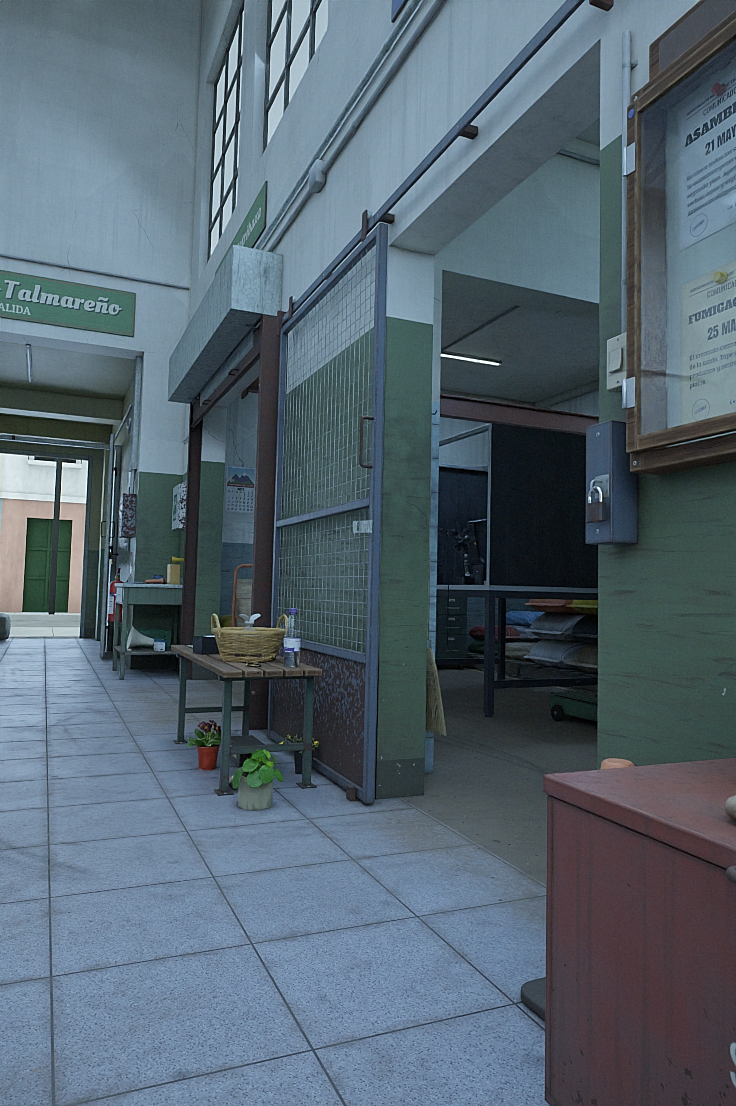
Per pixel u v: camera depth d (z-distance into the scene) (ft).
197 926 5.557
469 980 4.879
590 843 3.355
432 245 9.484
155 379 23.124
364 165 10.414
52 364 24.637
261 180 15.829
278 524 12.587
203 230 22.614
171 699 16.664
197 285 22.531
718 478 4.649
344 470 10.553
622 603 5.366
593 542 5.317
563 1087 3.442
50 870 6.570
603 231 5.749
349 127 11.042
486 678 15.393
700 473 4.780
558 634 21.355
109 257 22.767
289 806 8.684
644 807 3.121
